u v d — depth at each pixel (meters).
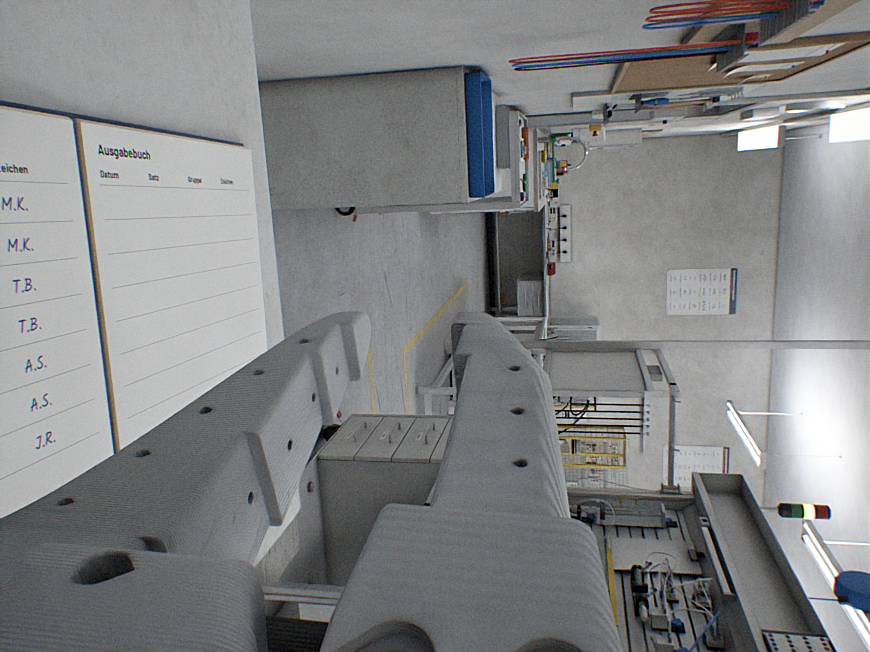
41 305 0.354
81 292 0.382
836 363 6.720
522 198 3.259
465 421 0.086
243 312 0.566
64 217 0.370
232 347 0.548
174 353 0.469
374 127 1.939
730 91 2.713
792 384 8.095
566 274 9.217
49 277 0.360
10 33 0.351
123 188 0.418
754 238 8.672
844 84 2.996
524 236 9.212
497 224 8.867
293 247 2.948
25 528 0.071
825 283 7.004
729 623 2.182
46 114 0.360
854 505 6.313
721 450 9.335
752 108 4.226
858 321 6.191
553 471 0.078
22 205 0.343
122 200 0.417
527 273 9.314
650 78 2.255
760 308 8.842
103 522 0.072
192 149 0.493
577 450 5.040
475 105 1.887
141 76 0.455
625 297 9.135
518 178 3.196
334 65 1.747
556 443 0.084
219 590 0.050
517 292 8.659
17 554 0.066
